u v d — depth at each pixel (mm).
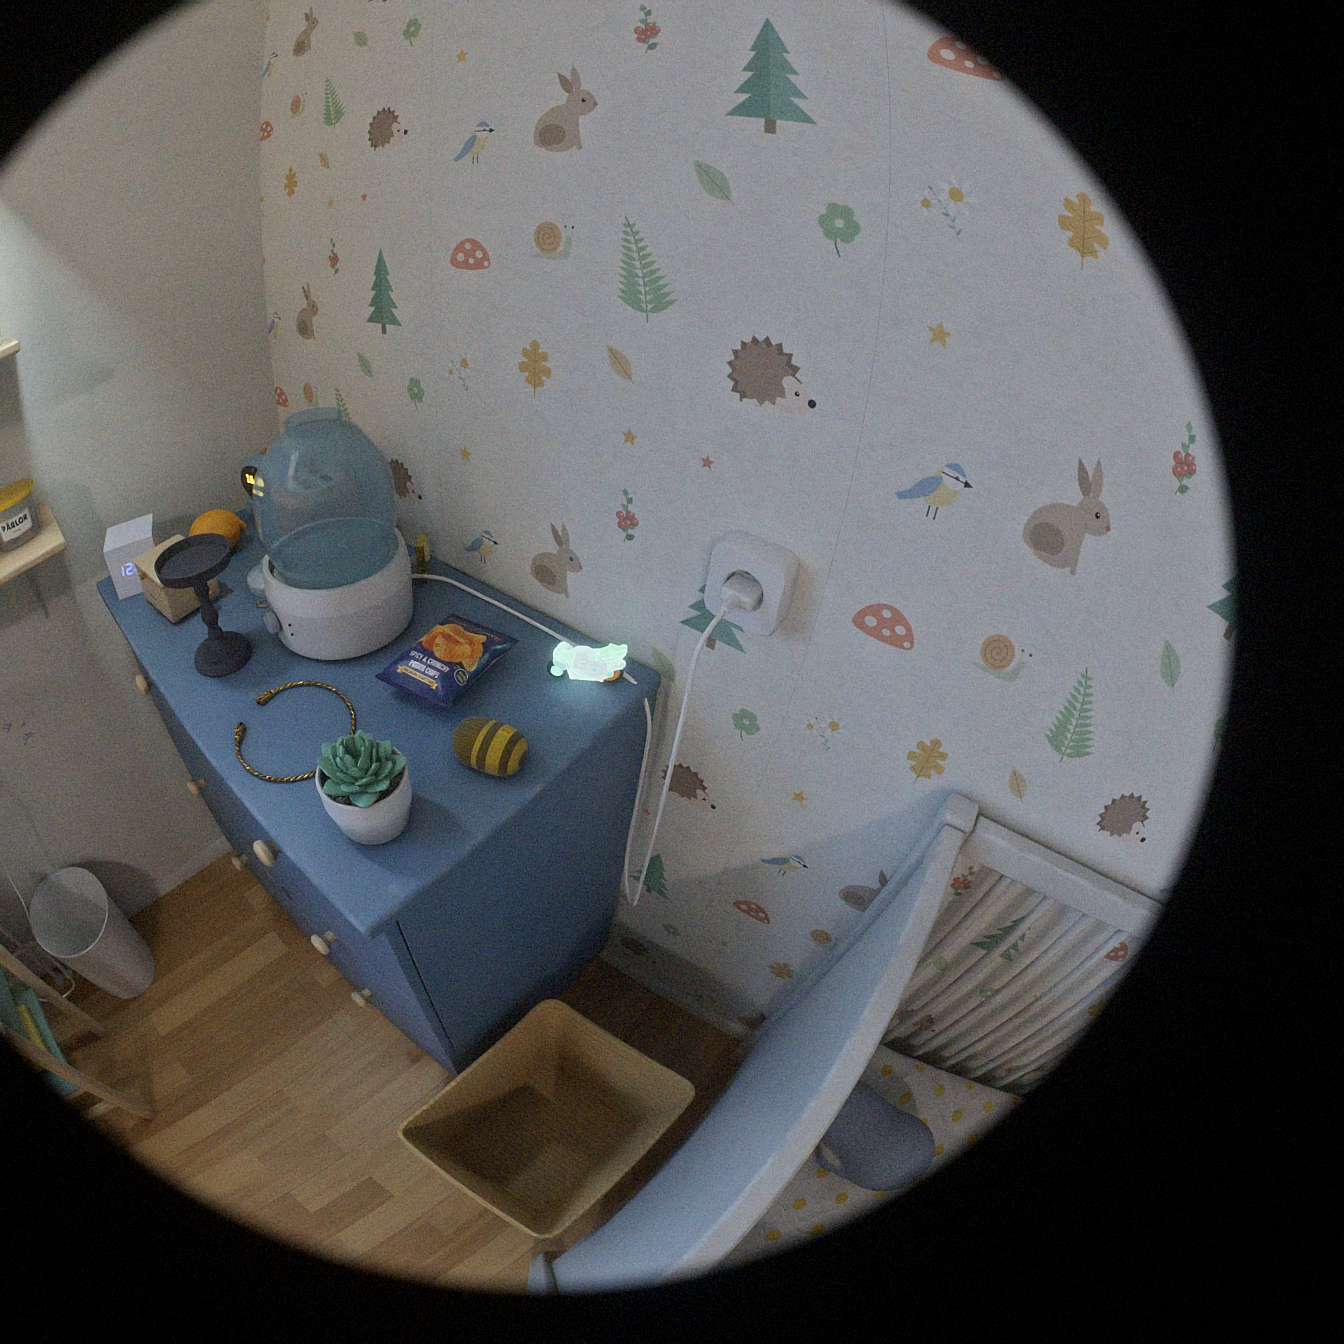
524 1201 734
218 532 908
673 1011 1107
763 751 703
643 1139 677
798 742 663
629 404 627
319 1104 883
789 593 577
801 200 413
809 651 608
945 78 263
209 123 720
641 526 687
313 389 1005
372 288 799
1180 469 271
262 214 898
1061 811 448
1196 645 295
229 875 1336
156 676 706
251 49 679
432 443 857
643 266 541
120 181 658
